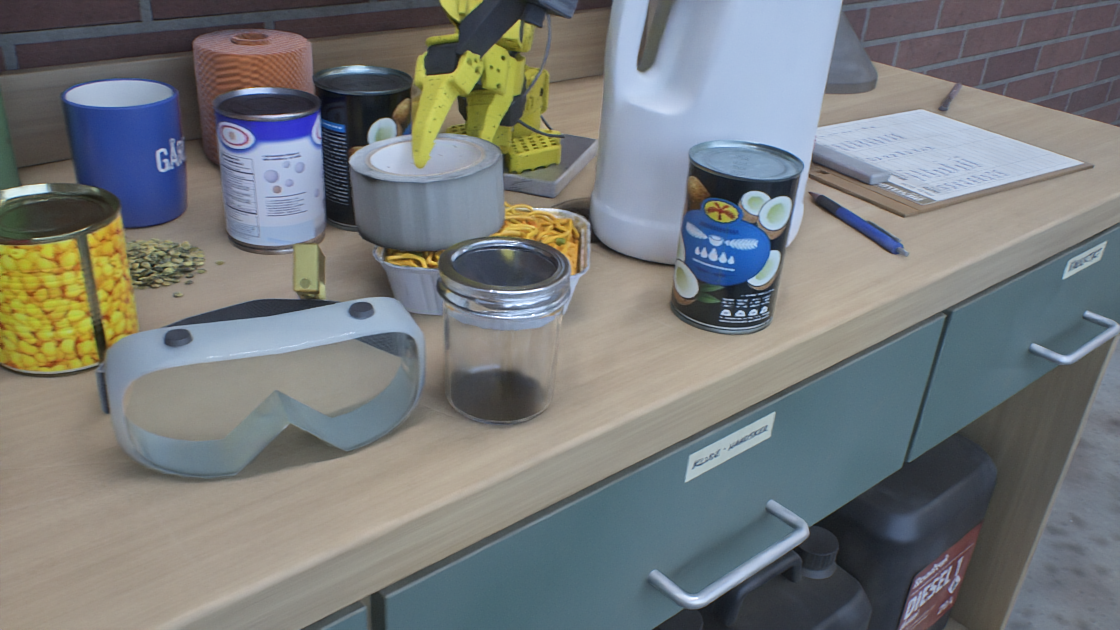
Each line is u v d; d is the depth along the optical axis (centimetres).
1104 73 243.9
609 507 60.3
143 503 47.8
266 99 72.1
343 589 47.2
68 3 85.4
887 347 77.4
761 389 66.2
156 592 42.7
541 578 58.6
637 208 73.9
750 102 69.4
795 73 69.7
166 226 76.3
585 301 69.8
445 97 69.4
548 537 57.3
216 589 43.1
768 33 67.2
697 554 70.5
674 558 68.5
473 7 70.5
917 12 175.8
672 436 61.2
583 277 73.2
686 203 65.4
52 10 84.8
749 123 70.2
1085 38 227.9
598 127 106.1
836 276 76.3
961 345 87.6
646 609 68.8
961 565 143.0
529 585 58.0
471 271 53.2
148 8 89.9
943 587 141.3
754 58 67.8
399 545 48.5
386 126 74.2
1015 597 148.4
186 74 91.0
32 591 42.3
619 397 59.0
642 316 68.3
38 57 85.5
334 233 77.2
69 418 53.5
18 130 83.5
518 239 56.7
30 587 42.5
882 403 81.3
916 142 107.3
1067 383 132.3
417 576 51.4
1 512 46.5
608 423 56.5
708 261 64.8
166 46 92.3
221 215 78.8
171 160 74.7
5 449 50.7
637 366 62.3
